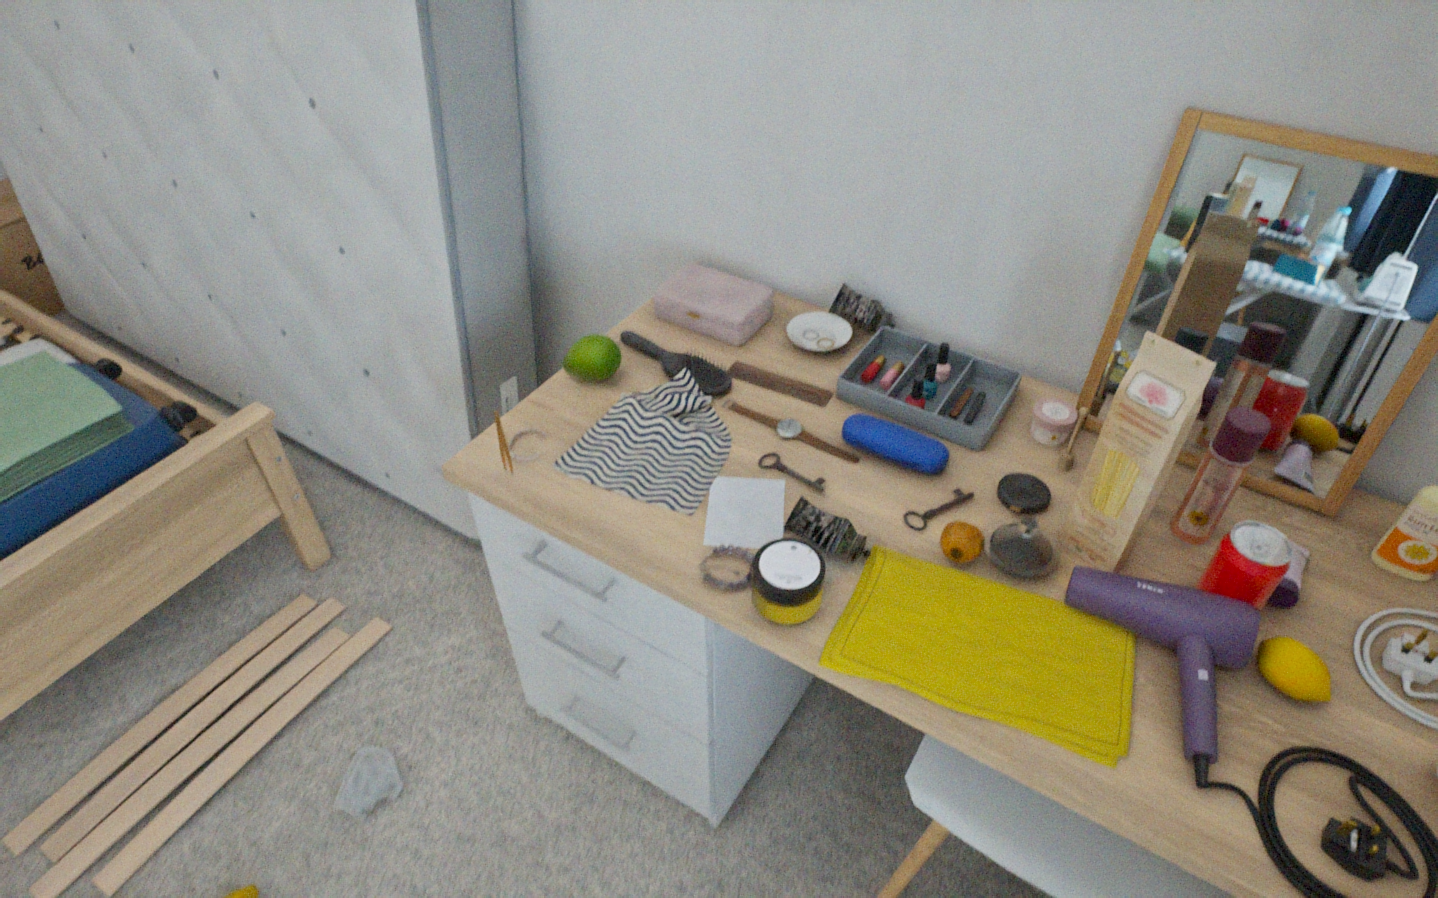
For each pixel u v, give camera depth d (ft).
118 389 5.905
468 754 5.744
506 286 5.857
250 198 6.295
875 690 3.273
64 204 8.023
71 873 5.174
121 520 5.401
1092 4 3.522
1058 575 3.660
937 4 3.852
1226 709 3.195
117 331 8.828
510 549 4.526
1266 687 3.260
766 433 4.329
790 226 5.002
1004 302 4.530
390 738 5.832
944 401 4.313
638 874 5.175
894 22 4.002
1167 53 3.477
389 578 6.829
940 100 4.097
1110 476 3.414
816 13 4.181
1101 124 3.768
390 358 6.294
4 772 5.686
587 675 4.933
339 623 6.520
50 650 5.324
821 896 5.072
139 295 8.107
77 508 5.433
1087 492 3.542
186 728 5.820
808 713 5.940
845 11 4.098
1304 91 3.303
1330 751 3.050
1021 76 3.834
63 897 5.115
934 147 4.249
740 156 4.909
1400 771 3.017
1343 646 3.389
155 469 5.561
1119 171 3.839
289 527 6.540
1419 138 3.197
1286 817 2.902
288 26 5.139
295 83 5.405
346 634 6.415
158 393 6.744
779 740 5.797
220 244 6.865
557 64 5.245
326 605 6.603
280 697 6.066
